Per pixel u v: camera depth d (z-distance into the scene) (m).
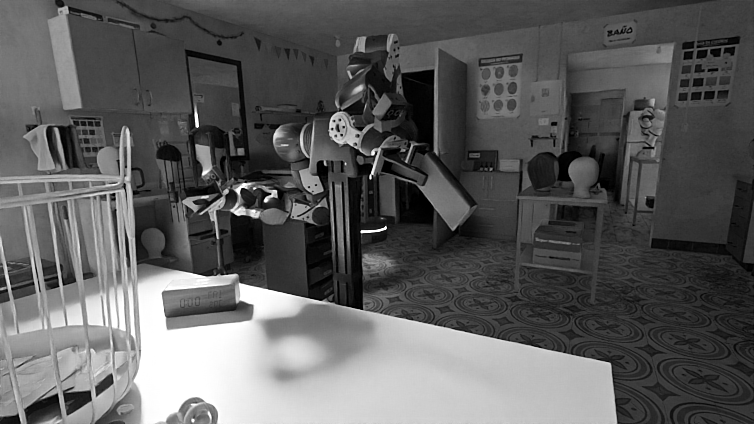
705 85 3.611
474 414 0.527
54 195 0.407
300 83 4.829
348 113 0.669
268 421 0.521
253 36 4.122
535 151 4.432
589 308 2.660
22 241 2.564
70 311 0.882
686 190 3.831
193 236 2.161
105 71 2.678
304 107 4.931
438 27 4.152
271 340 0.735
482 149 4.716
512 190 4.290
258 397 0.571
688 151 3.765
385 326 0.782
